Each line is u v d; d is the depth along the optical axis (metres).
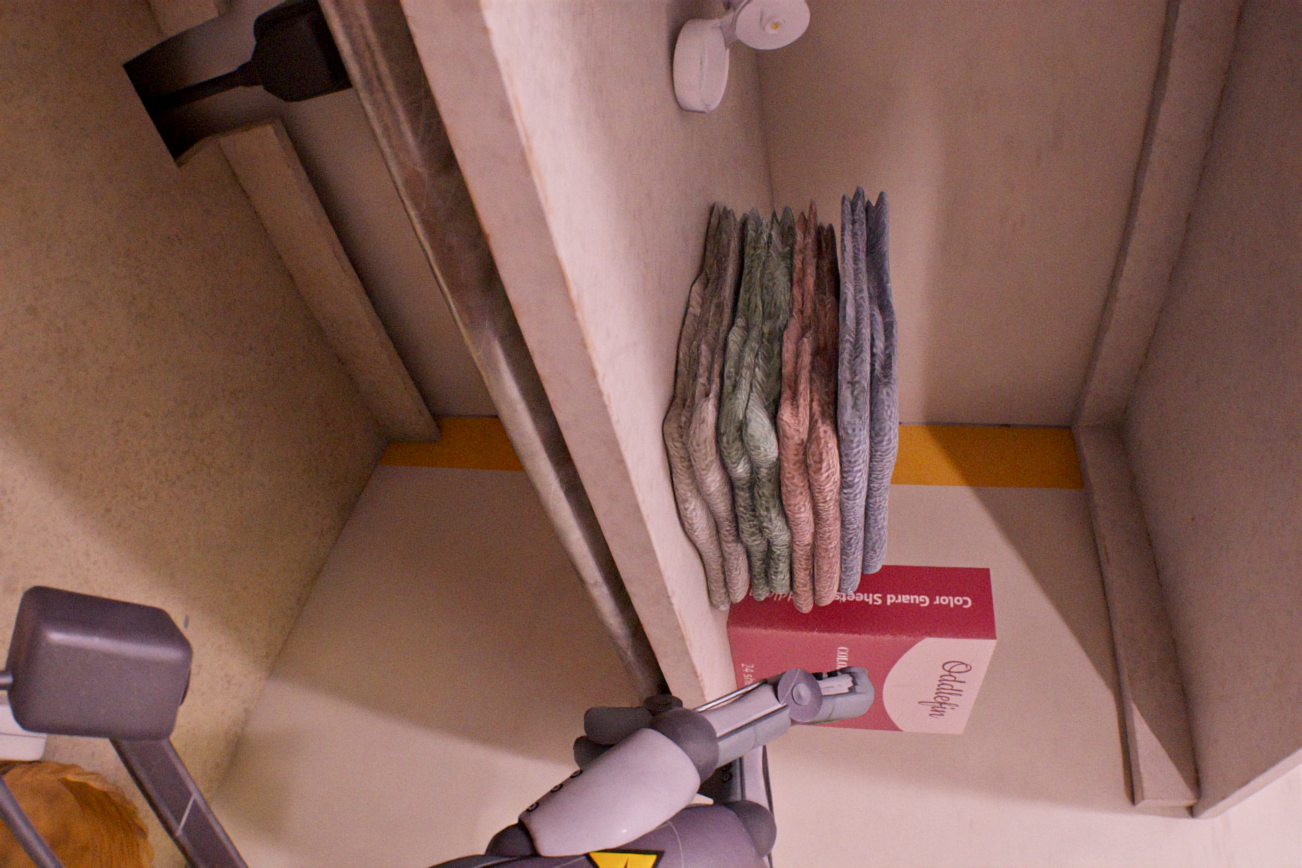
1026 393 0.672
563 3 0.158
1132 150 0.470
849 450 0.240
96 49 0.420
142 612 0.096
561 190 0.164
